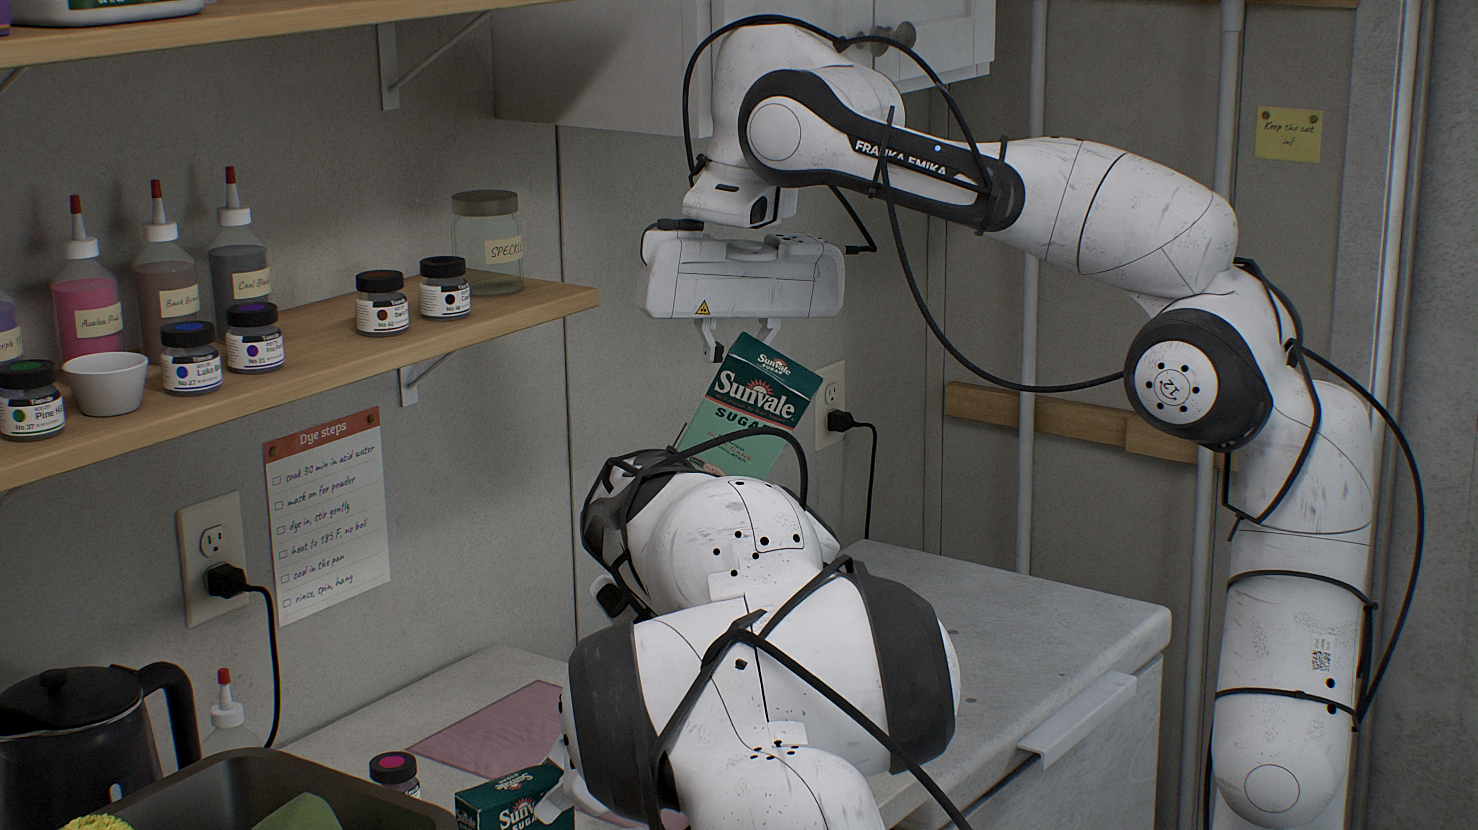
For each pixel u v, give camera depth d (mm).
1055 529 3014
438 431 2194
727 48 1777
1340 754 1604
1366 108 2572
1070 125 2836
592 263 2368
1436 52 2606
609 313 2410
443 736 2063
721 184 1785
